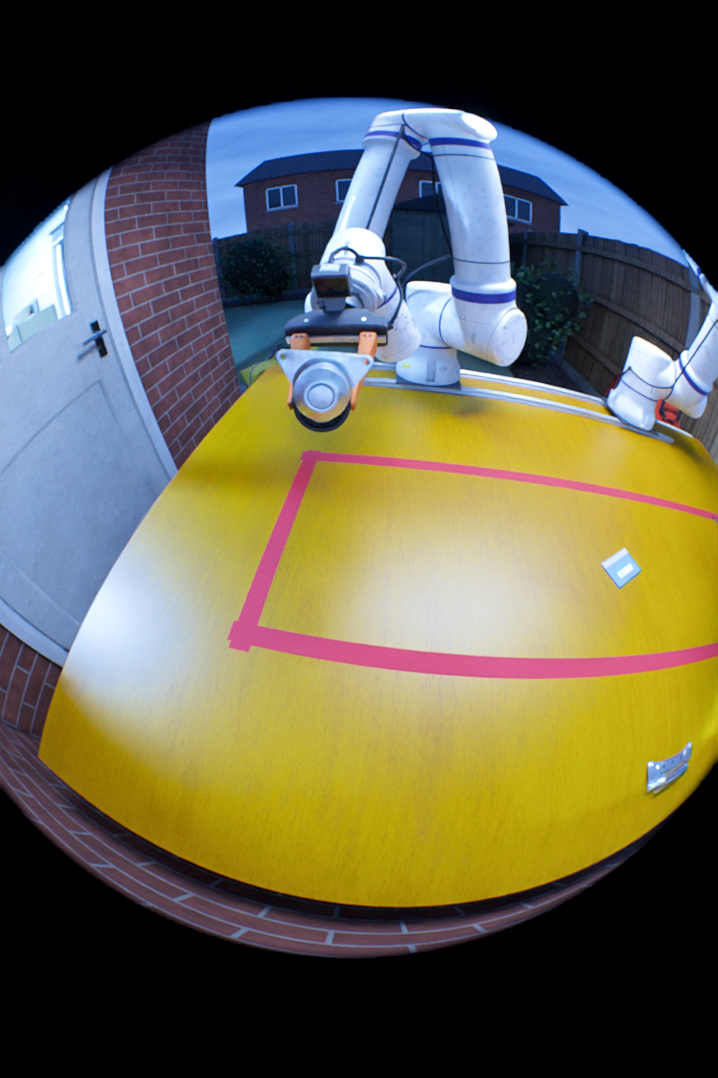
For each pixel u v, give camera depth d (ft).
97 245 1.858
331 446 2.344
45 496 2.452
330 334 1.192
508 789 0.897
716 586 1.319
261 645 1.370
